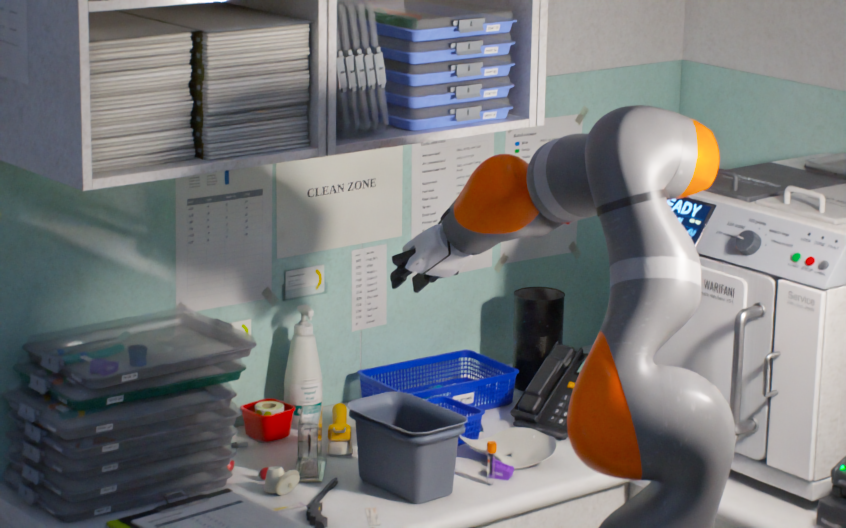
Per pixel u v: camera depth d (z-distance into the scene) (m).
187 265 3.823
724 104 4.434
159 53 3.308
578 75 4.331
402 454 3.598
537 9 3.722
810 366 3.532
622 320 3.074
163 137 3.335
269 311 3.964
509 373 4.097
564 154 3.294
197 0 3.277
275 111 3.445
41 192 3.604
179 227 3.796
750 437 3.672
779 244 3.590
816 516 3.587
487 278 4.294
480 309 4.301
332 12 3.444
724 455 3.048
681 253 3.097
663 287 3.075
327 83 3.472
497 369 4.170
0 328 3.611
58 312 3.676
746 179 3.868
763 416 3.640
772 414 3.618
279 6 3.513
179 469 3.585
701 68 4.471
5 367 3.634
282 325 3.991
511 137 4.252
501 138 4.236
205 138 3.371
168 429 3.544
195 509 3.508
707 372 3.723
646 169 3.108
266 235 3.921
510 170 3.448
